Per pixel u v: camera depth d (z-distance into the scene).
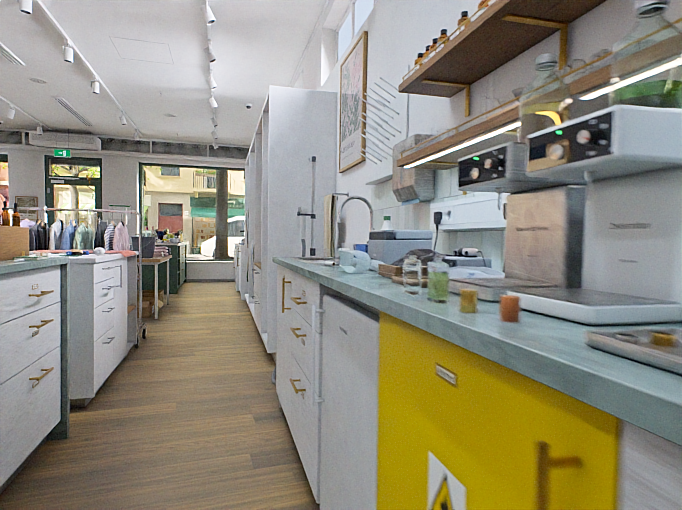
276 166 3.606
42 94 6.985
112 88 6.618
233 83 6.292
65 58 4.960
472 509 0.610
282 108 3.600
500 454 0.549
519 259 0.940
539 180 0.802
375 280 1.200
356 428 1.140
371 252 1.793
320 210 3.712
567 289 0.757
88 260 2.640
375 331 1.004
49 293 1.998
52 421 2.170
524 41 1.354
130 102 7.280
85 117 8.260
